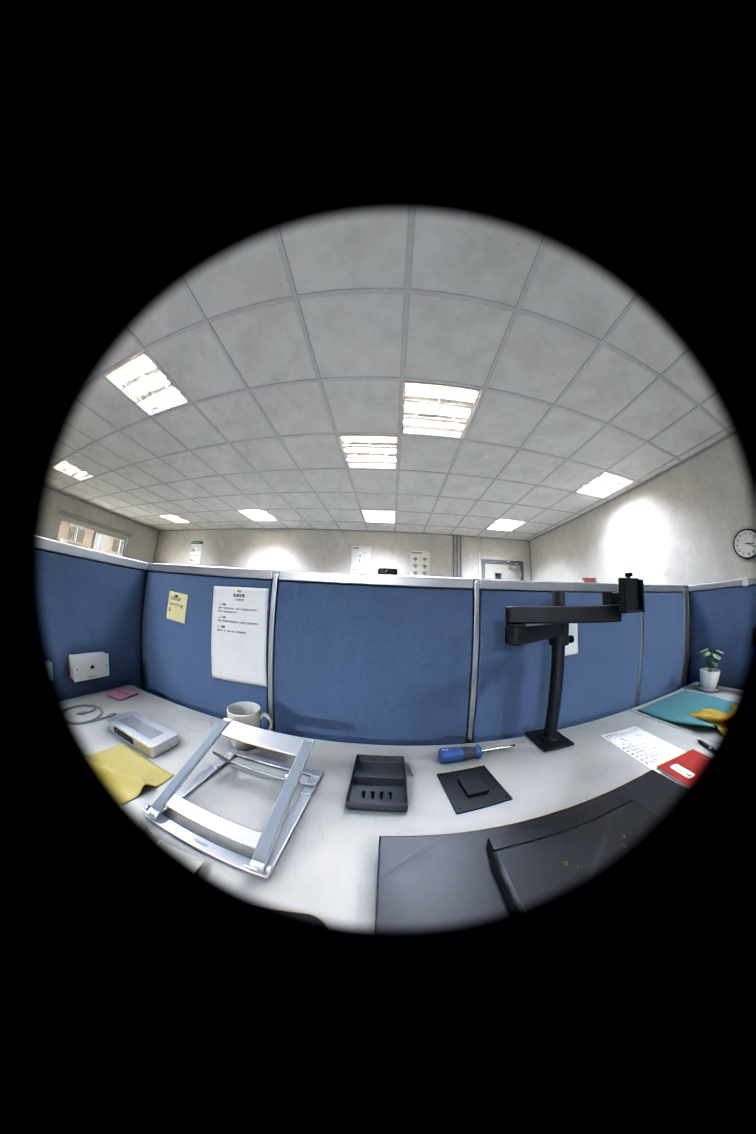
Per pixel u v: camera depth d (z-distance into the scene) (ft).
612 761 1.051
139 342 2.064
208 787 0.826
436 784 1.180
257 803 0.838
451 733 1.875
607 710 1.912
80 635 1.096
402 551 15.491
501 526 13.513
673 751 0.859
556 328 2.561
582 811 0.618
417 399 5.102
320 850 0.634
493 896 0.363
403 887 0.438
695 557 4.462
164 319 1.902
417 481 8.988
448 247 1.617
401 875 0.493
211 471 7.685
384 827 0.824
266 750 1.355
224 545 15.192
